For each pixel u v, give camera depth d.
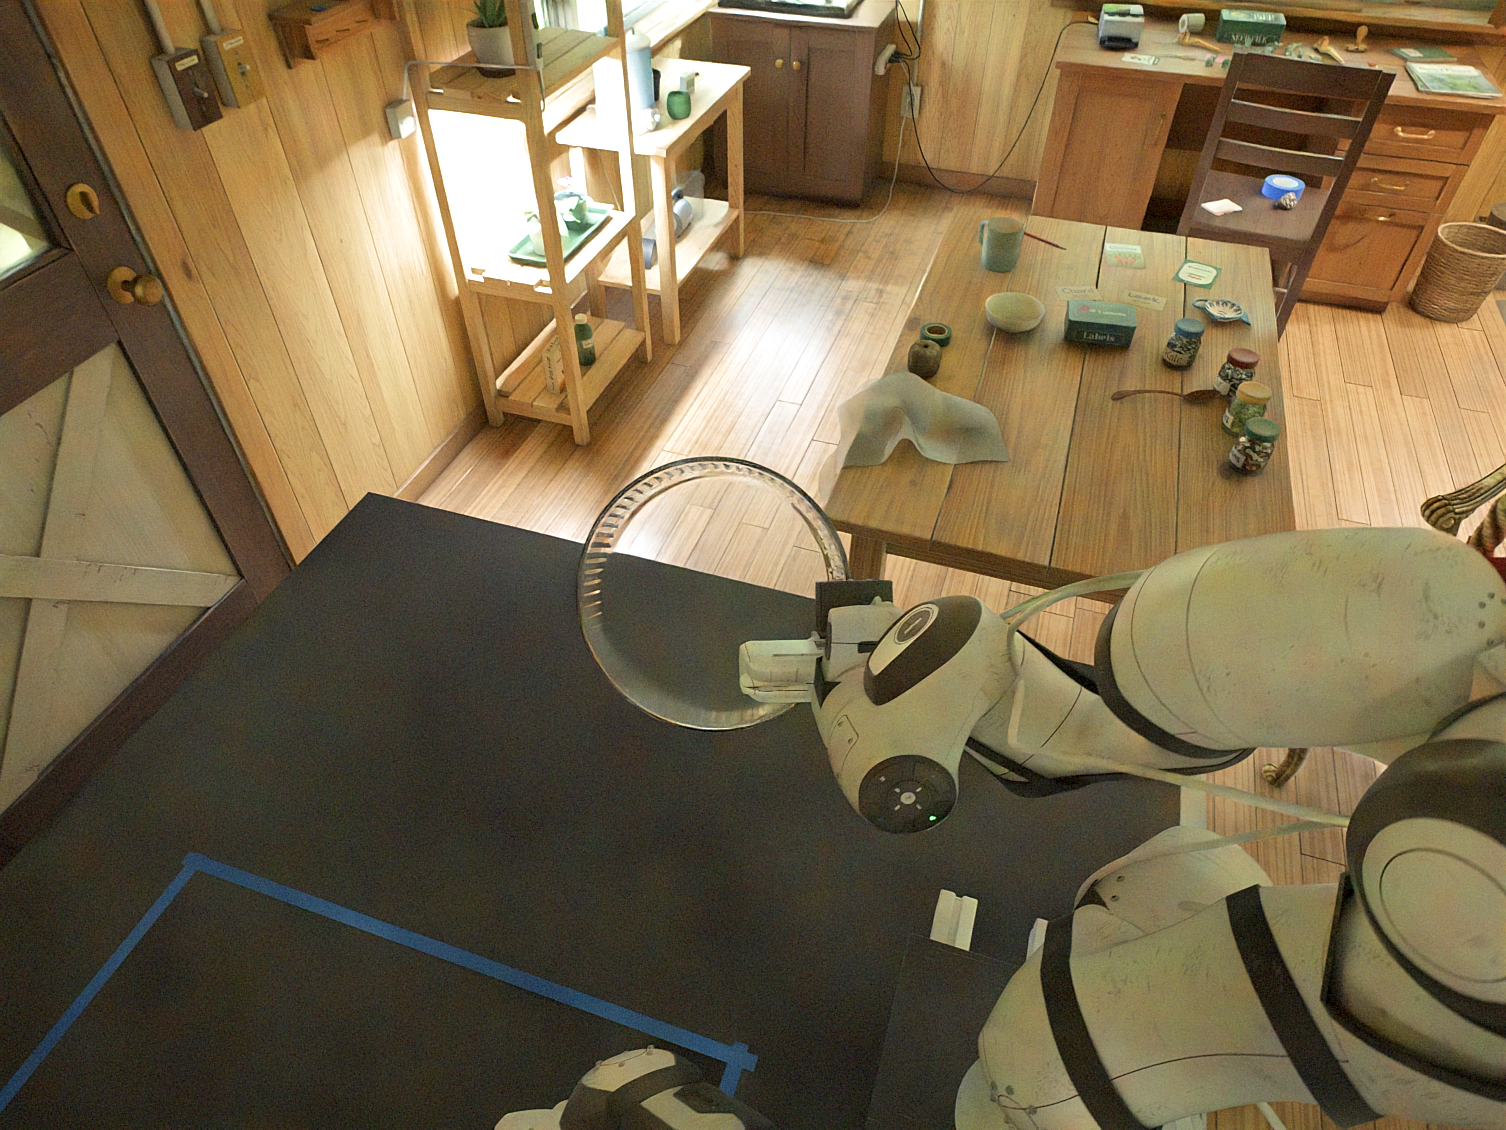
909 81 3.787
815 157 3.986
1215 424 1.753
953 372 1.875
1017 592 2.480
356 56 2.148
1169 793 1.192
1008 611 0.741
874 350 3.306
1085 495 1.610
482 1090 0.950
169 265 1.797
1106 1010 0.567
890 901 1.091
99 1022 0.996
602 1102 0.619
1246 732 0.480
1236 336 1.971
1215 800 2.039
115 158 1.649
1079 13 3.617
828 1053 0.975
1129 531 1.546
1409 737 0.432
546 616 1.405
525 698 1.298
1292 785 2.066
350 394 2.382
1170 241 2.275
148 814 1.171
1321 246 3.375
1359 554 0.427
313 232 2.144
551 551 1.504
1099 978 0.579
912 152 4.220
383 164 2.310
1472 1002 0.351
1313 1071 0.464
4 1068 0.964
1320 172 2.752
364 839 1.147
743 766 1.220
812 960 1.043
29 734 1.766
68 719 1.845
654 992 1.018
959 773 1.213
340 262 2.246
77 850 1.136
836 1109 0.938
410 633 1.381
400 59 2.284
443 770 1.216
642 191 3.731
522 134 2.849
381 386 2.490
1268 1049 0.495
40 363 1.623
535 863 1.125
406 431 2.635
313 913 1.081
